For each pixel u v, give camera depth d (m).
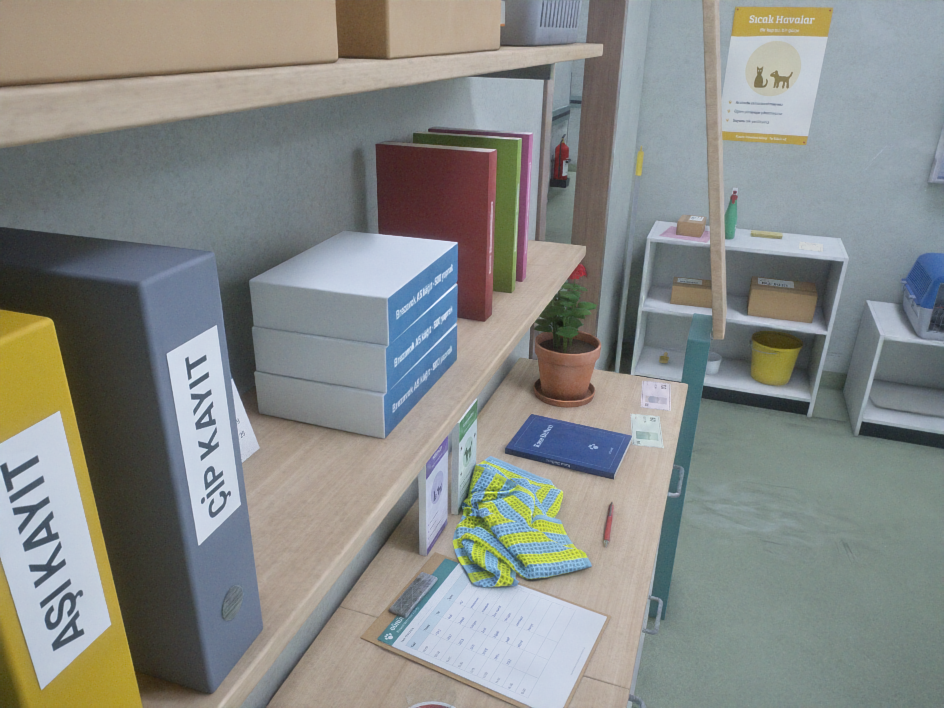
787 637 2.324
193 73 0.353
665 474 1.531
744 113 3.585
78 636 0.344
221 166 0.758
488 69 0.734
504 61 0.778
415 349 0.784
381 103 1.070
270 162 0.837
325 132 0.938
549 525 1.326
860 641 2.315
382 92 1.068
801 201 3.653
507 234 1.124
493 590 1.201
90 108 0.294
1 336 0.286
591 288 3.301
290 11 0.418
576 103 9.452
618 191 3.480
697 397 2.050
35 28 0.272
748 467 3.228
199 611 0.431
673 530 2.240
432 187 0.996
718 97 1.787
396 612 1.144
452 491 1.372
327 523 0.618
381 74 0.522
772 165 3.635
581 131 3.054
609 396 1.852
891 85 3.344
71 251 0.391
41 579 0.319
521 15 0.942
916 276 3.406
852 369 3.775
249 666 0.480
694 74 3.596
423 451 0.728
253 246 0.831
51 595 0.325
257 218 0.830
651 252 3.744
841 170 3.542
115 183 0.631
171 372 0.376
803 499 3.014
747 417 3.647
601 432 1.655
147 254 0.389
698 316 2.156
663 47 3.596
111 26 0.303
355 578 1.245
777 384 3.744
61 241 0.409
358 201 1.050
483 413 1.759
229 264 0.795
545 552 1.260
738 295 3.915
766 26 3.416
